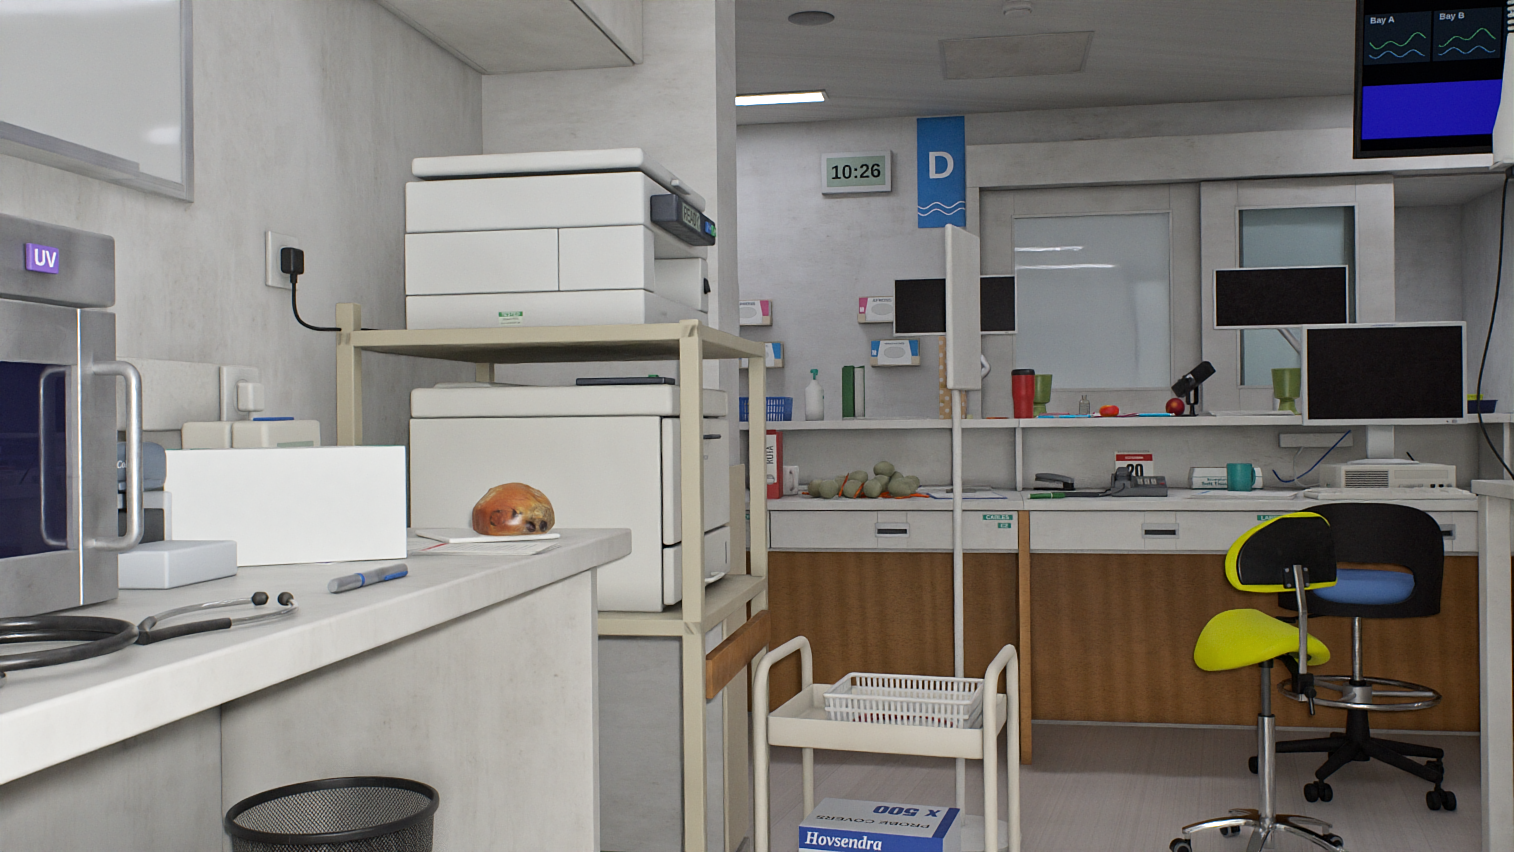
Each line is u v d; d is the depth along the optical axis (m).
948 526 3.986
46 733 0.675
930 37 5.280
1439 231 9.615
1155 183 6.387
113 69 1.624
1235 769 3.870
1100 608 4.453
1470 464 4.476
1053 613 4.480
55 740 0.681
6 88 1.446
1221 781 3.744
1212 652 3.040
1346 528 3.488
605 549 1.655
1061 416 4.555
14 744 0.653
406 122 2.467
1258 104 6.354
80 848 1.567
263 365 1.973
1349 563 4.317
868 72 5.797
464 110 2.741
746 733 2.950
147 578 1.147
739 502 2.896
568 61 2.715
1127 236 6.435
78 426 1.022
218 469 1.320
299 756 1.831
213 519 1.318
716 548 2.370
